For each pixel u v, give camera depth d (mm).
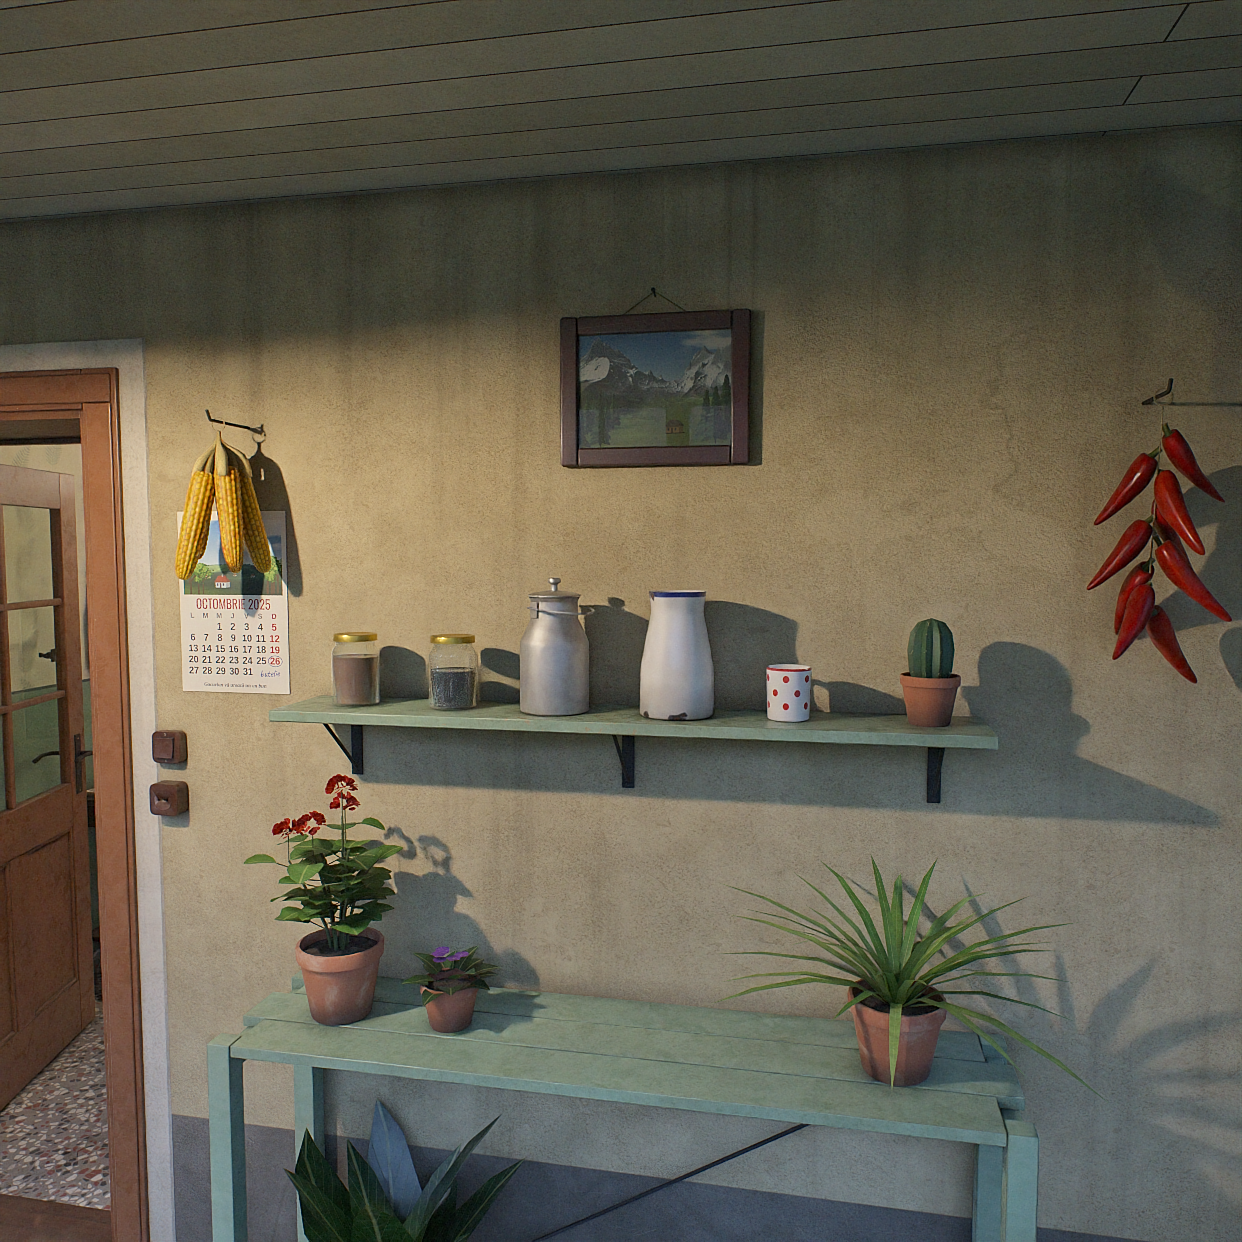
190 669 2119
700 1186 1970
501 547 1961
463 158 1788
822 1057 1732
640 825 1943
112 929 2185
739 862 1908
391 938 2071
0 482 3200
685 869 1931
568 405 1890
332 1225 1888
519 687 1974
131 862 2169
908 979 1653
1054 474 1744
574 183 1880
